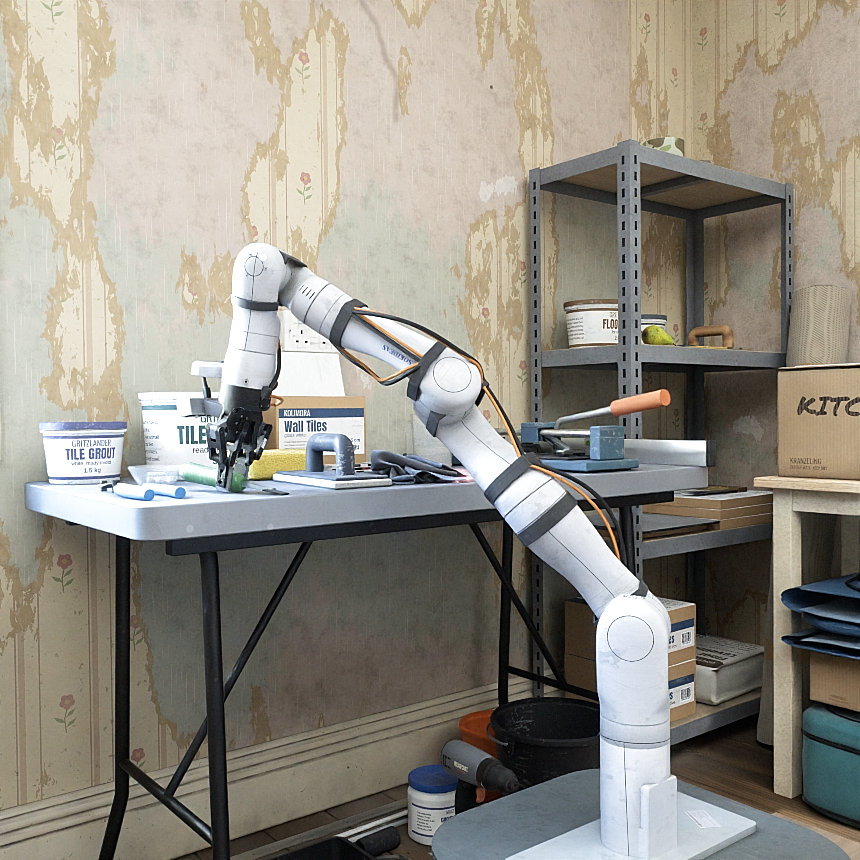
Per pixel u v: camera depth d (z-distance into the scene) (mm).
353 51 2084
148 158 1789
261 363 1300
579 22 2549
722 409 2812
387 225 2148
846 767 1915
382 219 2139
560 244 2511
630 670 1171
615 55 2645
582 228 2565
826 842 1230
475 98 2314
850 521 2266
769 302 2679
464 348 2299
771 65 2658
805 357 2391
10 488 1638
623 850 1180
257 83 1934
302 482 1475
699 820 1277
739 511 2430
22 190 1646
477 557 2333
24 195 1648
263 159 1945
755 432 2724
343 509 1331
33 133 1656
